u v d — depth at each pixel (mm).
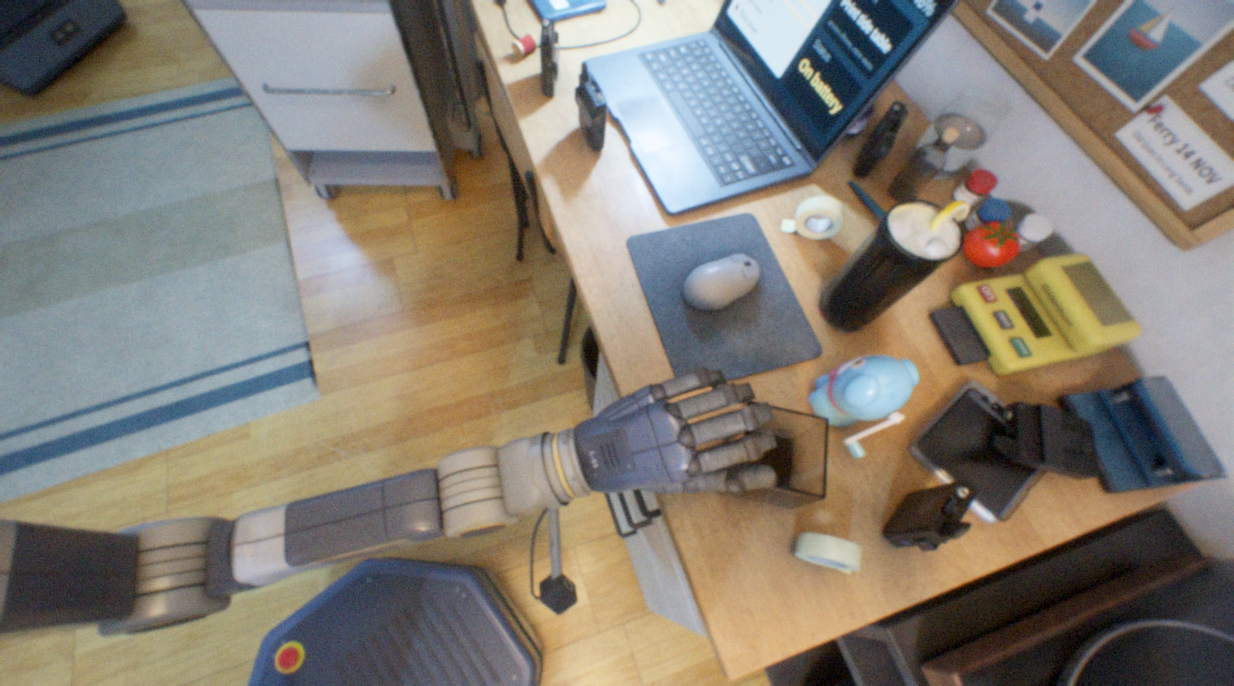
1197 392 552
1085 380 570
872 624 575
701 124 696
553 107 719
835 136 632
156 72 1761
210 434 1248
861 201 667
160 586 414
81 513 1163
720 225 639
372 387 1314
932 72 738
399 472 1227
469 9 1221
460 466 412
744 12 717
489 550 1162
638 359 561
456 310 1416
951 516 426
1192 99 484
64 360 1309
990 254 599
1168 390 504
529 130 699
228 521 445
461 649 862
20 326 1344
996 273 627
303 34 1065
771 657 446
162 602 410
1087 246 612
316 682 837
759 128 697
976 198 650
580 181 664
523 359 1362
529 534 1179
